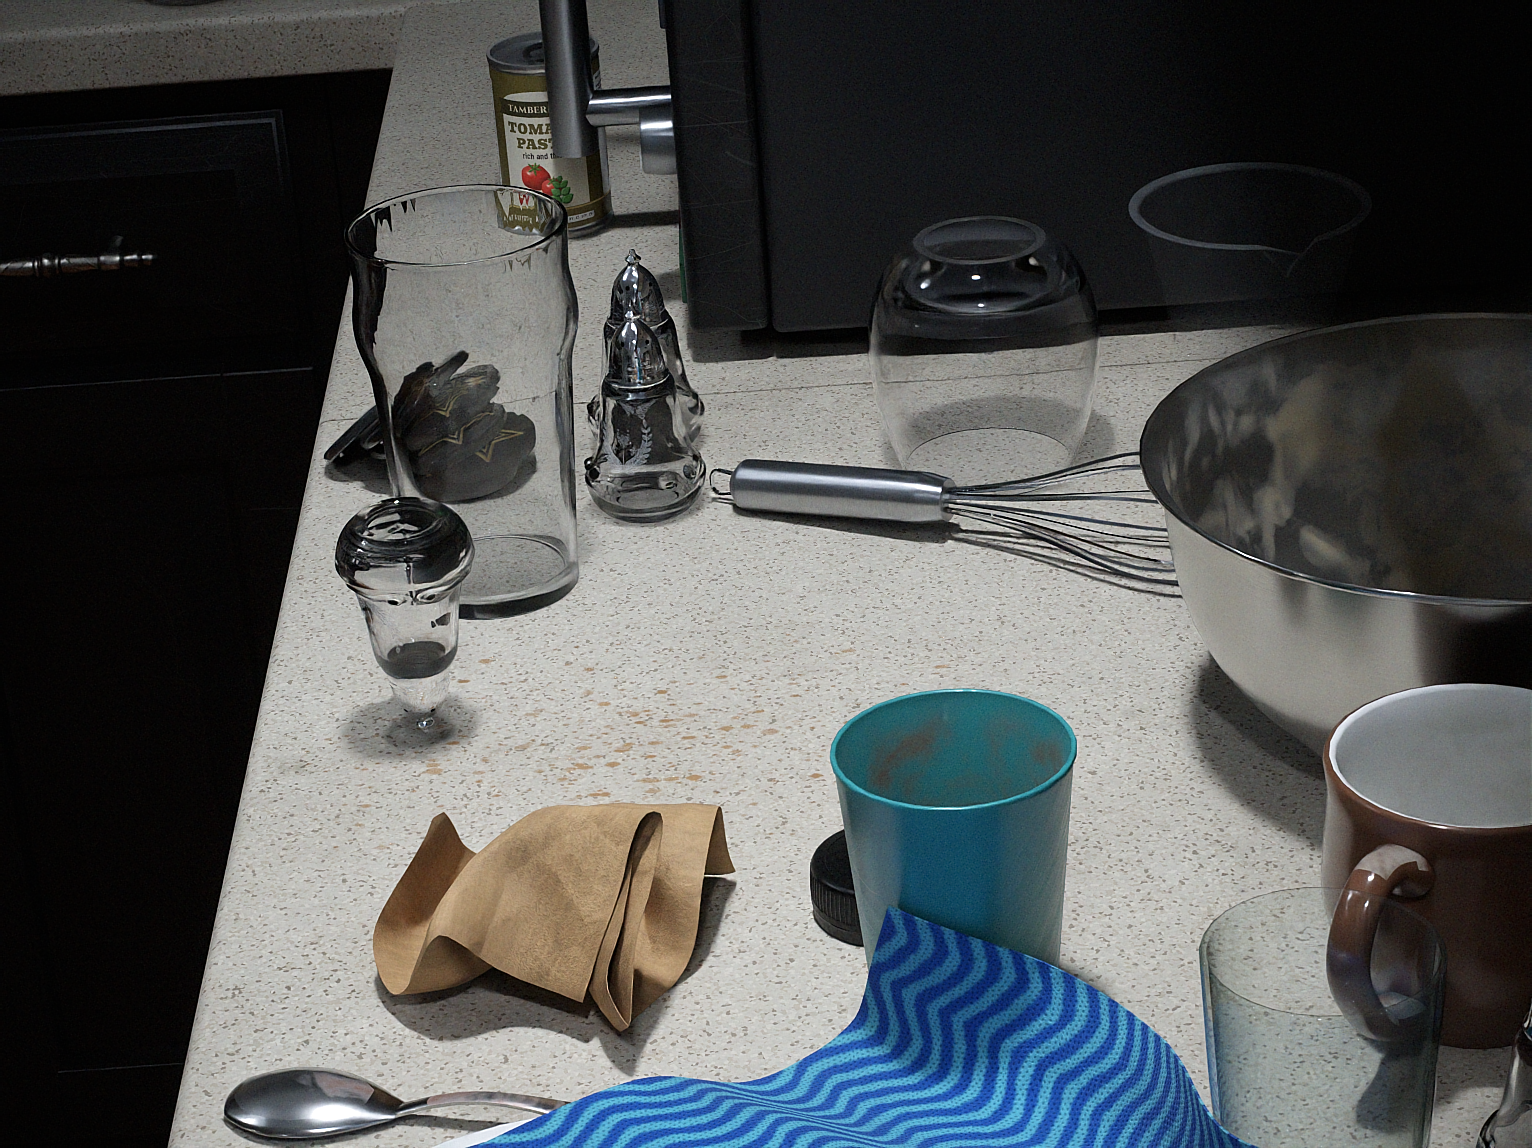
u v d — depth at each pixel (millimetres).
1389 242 1569
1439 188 1559
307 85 2155
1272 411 1300
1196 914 1164
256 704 2325
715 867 1192
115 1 2146
